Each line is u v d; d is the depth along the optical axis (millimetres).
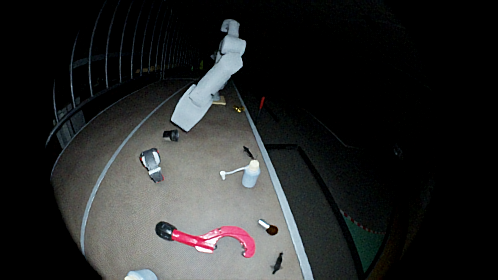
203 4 4954
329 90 13164
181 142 328
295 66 13163
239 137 420
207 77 289
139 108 438
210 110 558
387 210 740
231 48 283
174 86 869
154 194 175
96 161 139
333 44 6713
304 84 14939
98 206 71
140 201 148
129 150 232
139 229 103
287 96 6871
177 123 280
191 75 1585
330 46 7339
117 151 206
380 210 808
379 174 1893
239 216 195
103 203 87
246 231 171
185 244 121
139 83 4084
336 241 615
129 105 444
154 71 988
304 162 1683
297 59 12516
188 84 983
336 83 11654
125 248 55
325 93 14187
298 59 12517
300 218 901
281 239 161
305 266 103
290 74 13865
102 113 308
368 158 2646
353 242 492
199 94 291
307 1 2616
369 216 781
